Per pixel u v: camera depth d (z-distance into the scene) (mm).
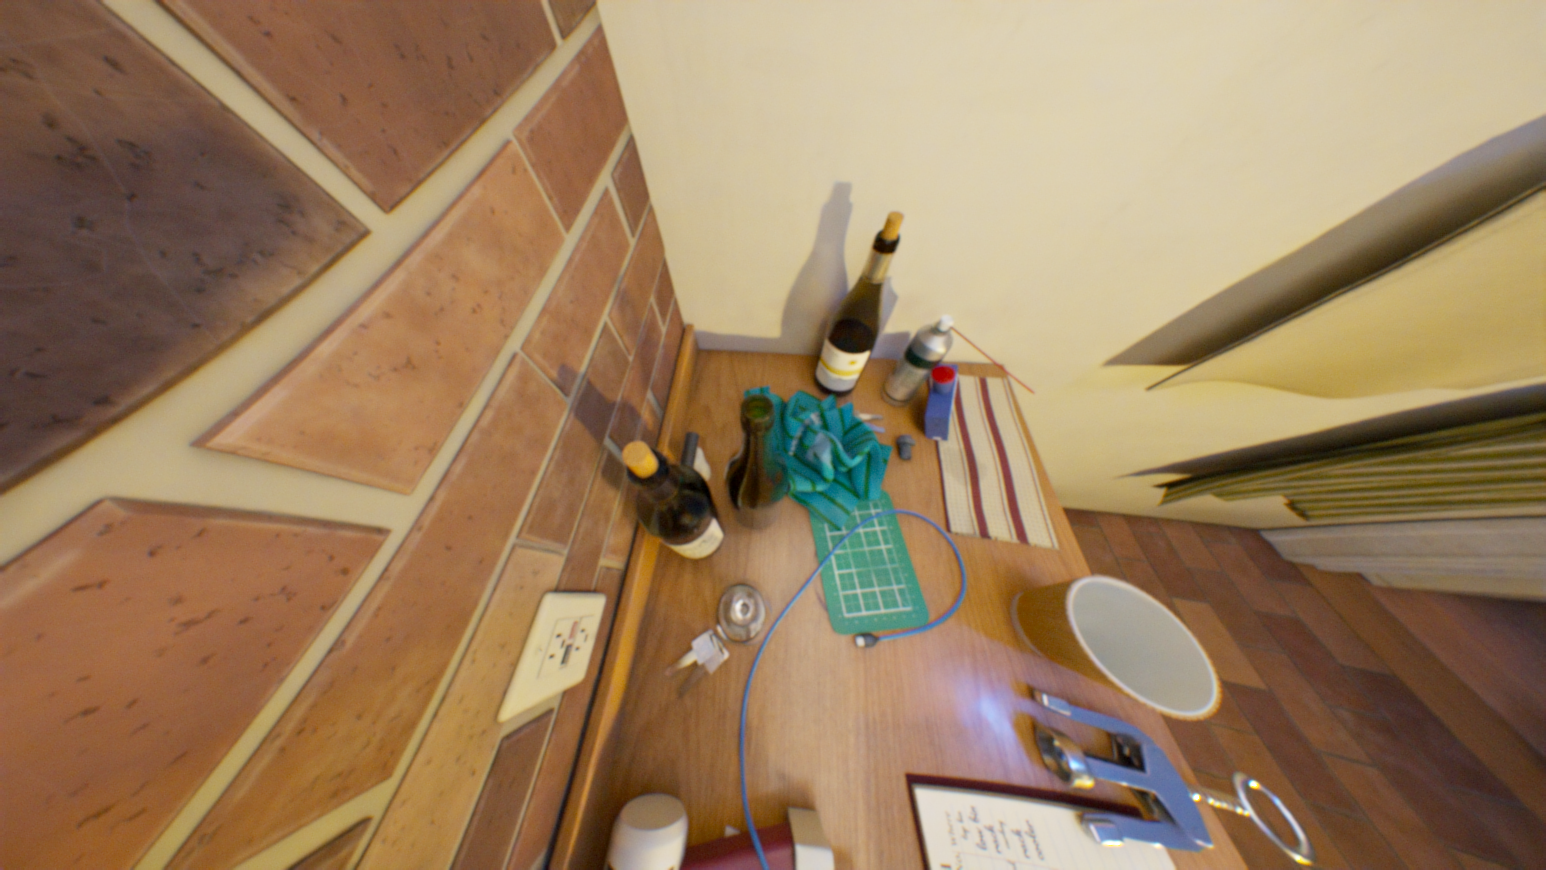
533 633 250
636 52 327
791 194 419
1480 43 330
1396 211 425
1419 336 486
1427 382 529
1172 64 322
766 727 400
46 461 95
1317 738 1108
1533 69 345
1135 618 389
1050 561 485
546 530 261
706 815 370
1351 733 1119
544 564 261
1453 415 719
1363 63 331
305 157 130
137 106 103
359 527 147
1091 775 360
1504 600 1292
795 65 324
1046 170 384
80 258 96
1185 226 432
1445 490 795
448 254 172
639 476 244
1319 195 409
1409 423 747
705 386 640
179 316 106
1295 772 1073
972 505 520
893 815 370
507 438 215
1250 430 804
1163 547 1331
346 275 139
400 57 155
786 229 457
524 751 263
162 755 115
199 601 114
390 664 164
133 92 103
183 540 110
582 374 301
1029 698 414
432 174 169
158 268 104
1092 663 344
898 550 488
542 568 259
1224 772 1062
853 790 377
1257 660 1182
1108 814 361
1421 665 1200
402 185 154
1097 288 507
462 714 204
